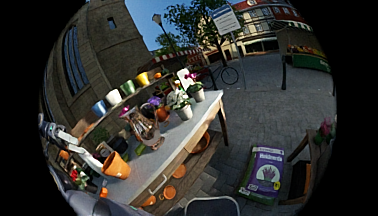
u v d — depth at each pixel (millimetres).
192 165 786
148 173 268
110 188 211
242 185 421
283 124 703
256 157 488
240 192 389
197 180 802
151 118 749
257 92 1641
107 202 67
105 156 455
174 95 411
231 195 492
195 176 662
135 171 296
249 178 427
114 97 476
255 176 366
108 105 535
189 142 445
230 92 2316
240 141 979
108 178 262
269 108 1086
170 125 538
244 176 490
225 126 824
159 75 739
